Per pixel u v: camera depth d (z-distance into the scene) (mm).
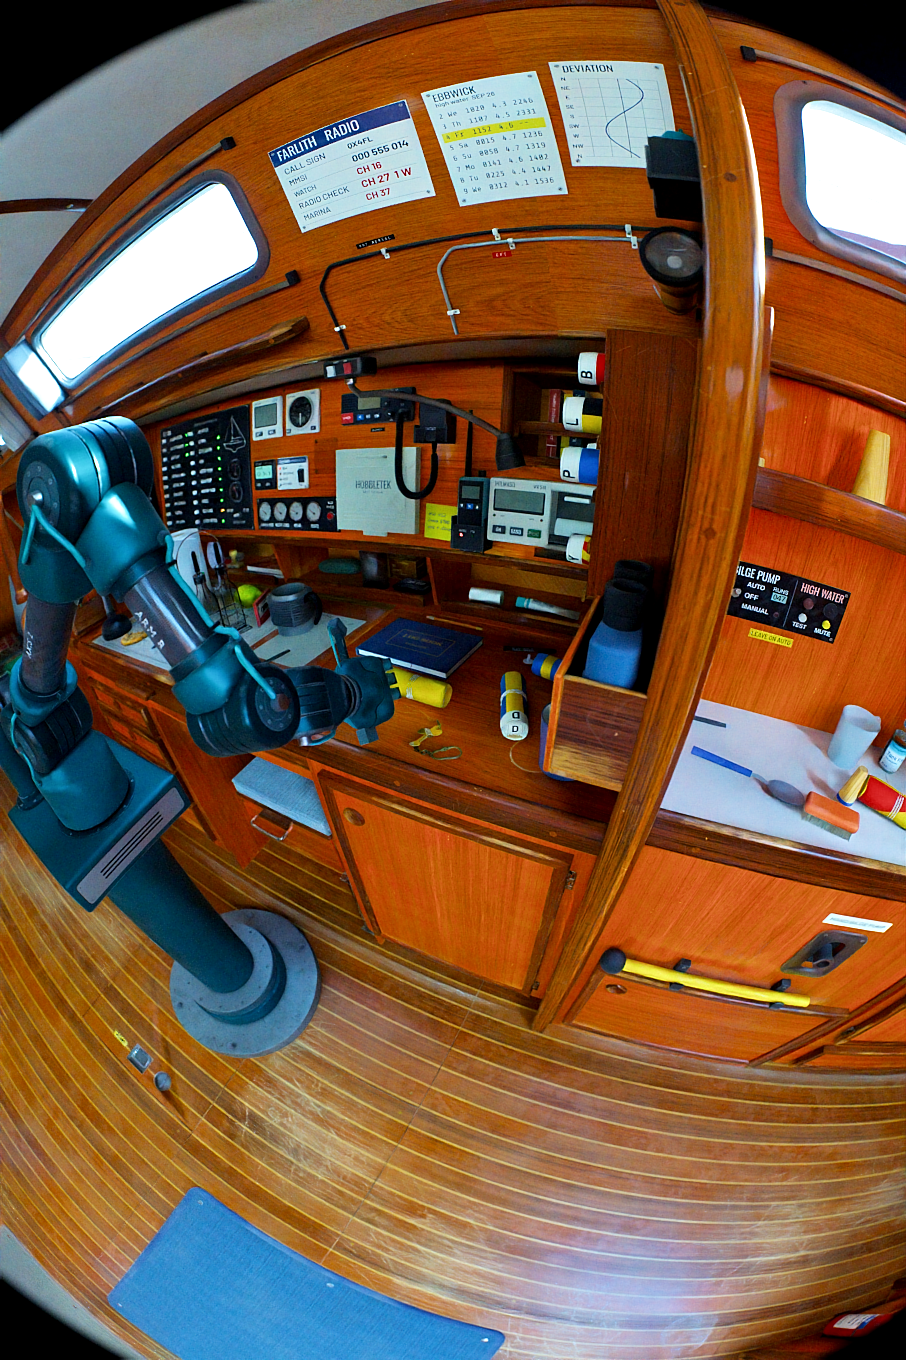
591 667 396
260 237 358
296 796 1070
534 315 434
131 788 652
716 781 580
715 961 607
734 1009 655
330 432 899
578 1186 656
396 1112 833
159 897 699
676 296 264
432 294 437
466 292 425
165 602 327
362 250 383
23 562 269
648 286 346
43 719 457
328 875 1429
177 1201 492
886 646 532
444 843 708
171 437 1079
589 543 518
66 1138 507
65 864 509
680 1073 877
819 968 499
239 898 1327
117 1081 737
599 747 424
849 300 237
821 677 614
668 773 445
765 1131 676
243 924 1116
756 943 546
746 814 528
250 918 1225
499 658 917
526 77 121
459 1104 857
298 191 290
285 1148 711
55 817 580
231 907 1296
